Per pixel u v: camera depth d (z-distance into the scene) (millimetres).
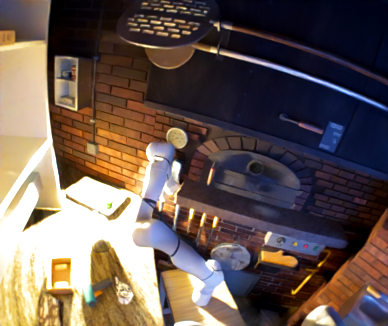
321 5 619
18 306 556
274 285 1615
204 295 907
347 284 1063
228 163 1187
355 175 1100
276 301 1734
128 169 1367
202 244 1532
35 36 640
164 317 1427
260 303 1618
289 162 1135
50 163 938
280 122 827
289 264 1291
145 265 965
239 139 1133
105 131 1270
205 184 1272
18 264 707
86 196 1199
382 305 842
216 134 1155
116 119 1218
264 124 842
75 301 687
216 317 923
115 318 688
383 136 760
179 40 560
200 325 333
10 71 661
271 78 764
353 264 1036
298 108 791
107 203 1176
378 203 1138
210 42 748
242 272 1558
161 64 758
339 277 1105
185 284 1061
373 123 750
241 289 1687
